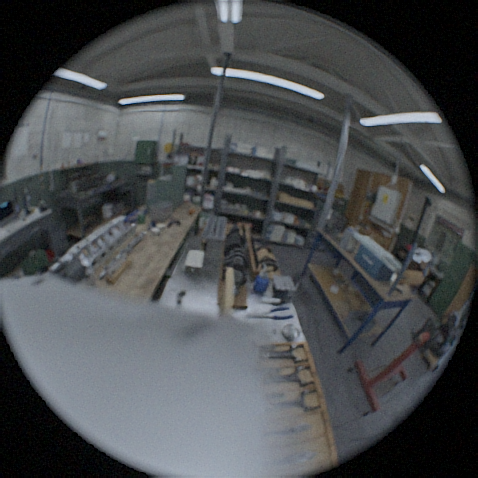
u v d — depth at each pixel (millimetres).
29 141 837
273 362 544
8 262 862
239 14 428
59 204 1841
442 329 892
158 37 1162
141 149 2968
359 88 2094
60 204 1866
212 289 897
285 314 808
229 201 3762
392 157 3058
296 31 1202
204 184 2065
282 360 553
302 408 365
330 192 2139
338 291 2048
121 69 1686
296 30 1174
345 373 1163
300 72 1416
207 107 2848
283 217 3424
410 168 2817
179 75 2472
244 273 918
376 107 1438
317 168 3014
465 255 1201
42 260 1239
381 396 769
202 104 2780
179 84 2283
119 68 1622
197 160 3058
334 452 170
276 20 920
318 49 1633
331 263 3359
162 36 1168
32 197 1248
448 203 1896
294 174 3482
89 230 2319
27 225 930
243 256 925
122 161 3263
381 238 2516
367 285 1370
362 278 1464
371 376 1057
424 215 2877
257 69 2443
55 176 1643
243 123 3019
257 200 3751
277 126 3030
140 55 1155
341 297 1933
